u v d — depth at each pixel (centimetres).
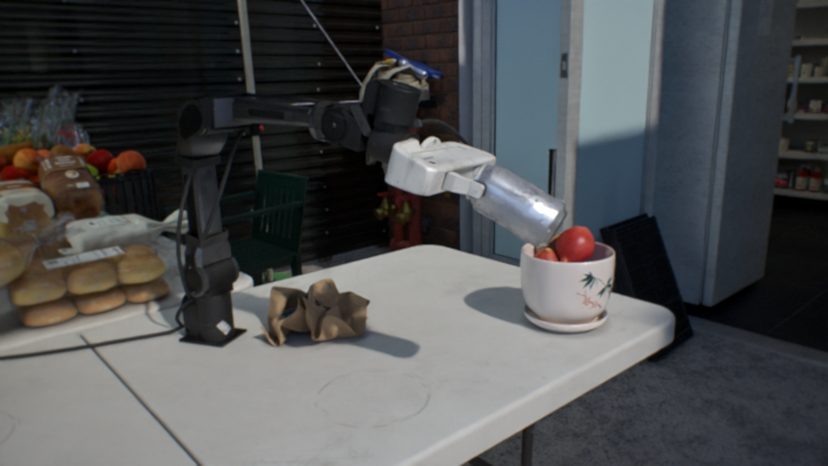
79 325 124.4
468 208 399.3
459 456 85.1
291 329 114.2
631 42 268.4
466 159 84.5
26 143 179.5
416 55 397.8
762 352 274.1
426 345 111.8
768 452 203.3
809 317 310.9
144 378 101.8
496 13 358.5
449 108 385.1
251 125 335.3
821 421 220.3
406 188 77.4
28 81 294.5
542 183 357.0
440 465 82.8
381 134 86.6
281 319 114.4
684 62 304.0
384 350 110.2
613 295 134.4
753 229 336.6
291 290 121.4
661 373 257.2
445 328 119.1
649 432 215.9
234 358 108.3
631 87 274.9
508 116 366.2
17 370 105.6
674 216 322.1
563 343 111.4
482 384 97.5
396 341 113.8
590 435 214.9
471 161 84.6
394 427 86.2
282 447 82.1
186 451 82.9
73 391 98.1
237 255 286.8
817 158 530.1
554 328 114.2
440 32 378.8
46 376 103.2
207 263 110.8
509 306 129.4
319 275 152.1
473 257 164.0
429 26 384.6
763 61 307.2
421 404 92.0
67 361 108.6
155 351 111.8
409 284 144.2
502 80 364.6
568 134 240.7
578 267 109.6
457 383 98.0
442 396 94.1
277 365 105.4
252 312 129.2
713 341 286.1
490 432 88.7
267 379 100.6
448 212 402.8
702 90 300.1
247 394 96.0
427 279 147.4
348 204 483.9
